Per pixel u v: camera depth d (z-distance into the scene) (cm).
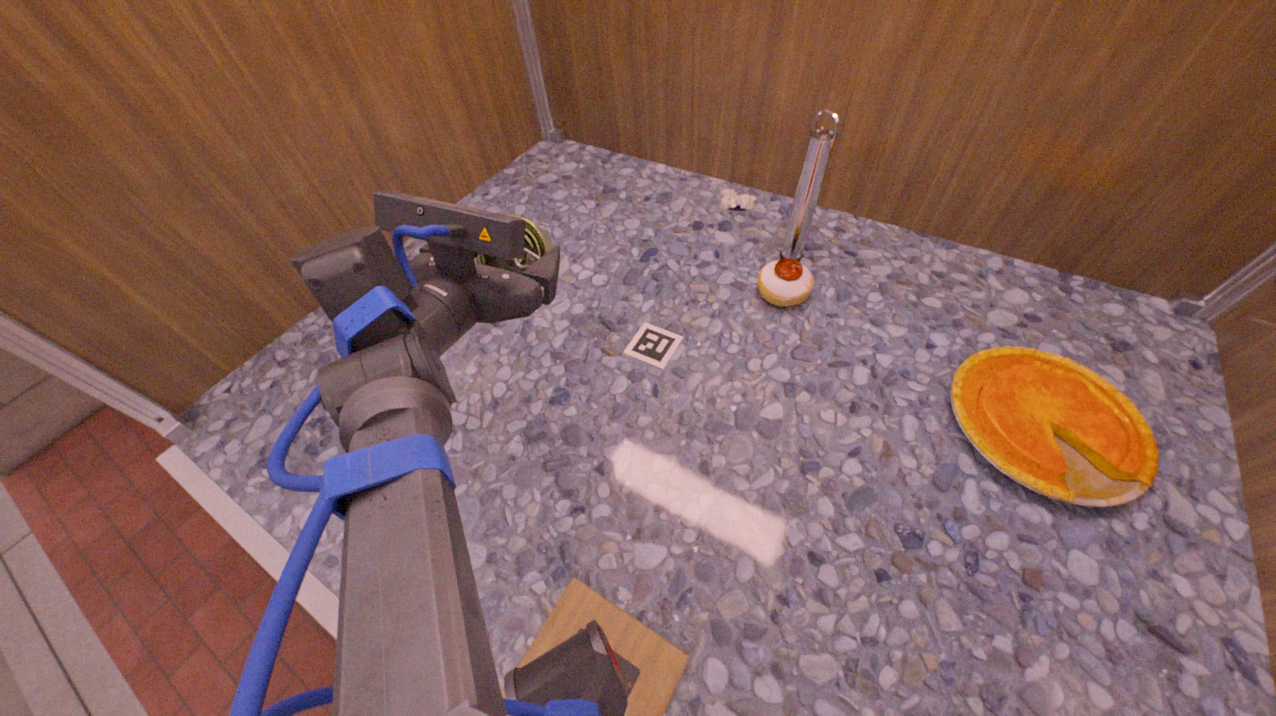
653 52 88.6
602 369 71.4
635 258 87.0
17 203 49.6
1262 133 54.9
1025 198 73.6
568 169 107.9
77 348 58.4
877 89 73.6
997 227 78.9
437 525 17.4
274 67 64.9
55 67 48.2
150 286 62.4
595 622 37.1
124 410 62.9
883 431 62.1
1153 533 52.1
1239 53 51.5
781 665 46.9
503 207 100.0
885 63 70.6
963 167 75.1
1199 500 53.9
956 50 65.0
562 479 60.8
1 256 50.0
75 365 56.8
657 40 86.5
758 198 96.3
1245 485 54.2
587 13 89.8
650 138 103.3
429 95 86.8
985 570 51.0
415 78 83.2
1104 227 70.7
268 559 56.8
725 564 53.1
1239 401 59.8
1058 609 48.2
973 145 72.2
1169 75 55.7
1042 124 65.8
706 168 101.3
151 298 63.0
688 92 90.8
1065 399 60.7
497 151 106.5
